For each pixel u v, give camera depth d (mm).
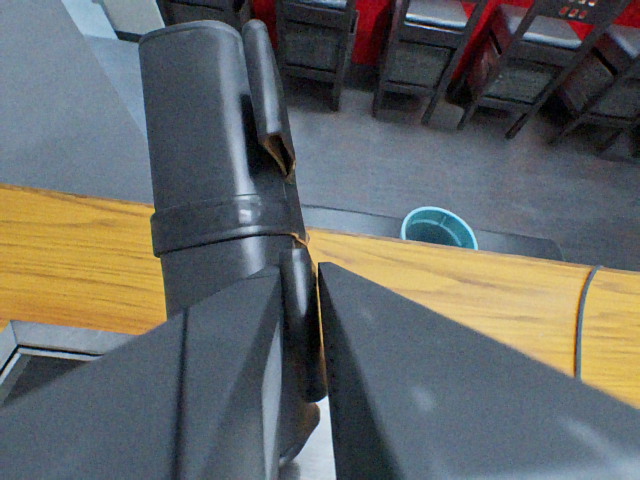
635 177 1661
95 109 639
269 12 1630
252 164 125
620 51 1375
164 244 115
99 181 679
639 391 332
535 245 774
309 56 1473
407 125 1694
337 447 57
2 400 274
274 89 99
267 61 100
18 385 283
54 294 320
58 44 537
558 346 350
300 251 89
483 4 1170
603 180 1614
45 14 506
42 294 318
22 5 469
